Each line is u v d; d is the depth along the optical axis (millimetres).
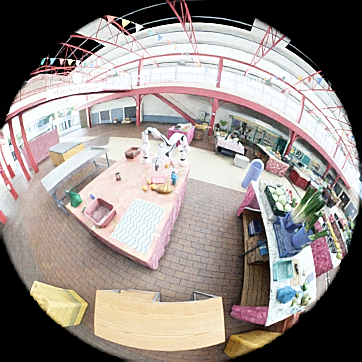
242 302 793
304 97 2594
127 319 310
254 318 342
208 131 8417
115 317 293
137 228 1077
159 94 9797
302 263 548
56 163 3220
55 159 3000
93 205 1098
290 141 5806
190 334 251
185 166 2164
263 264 1263
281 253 796
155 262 1246
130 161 2157
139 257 838
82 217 1022
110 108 11661
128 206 1289
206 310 432
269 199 1357
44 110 4503
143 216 1208
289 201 1380
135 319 328
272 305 313
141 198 1419
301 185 3809
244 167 4431
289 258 700
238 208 2502
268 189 1441
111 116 12554
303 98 2726
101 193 1389
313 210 593
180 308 456
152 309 429
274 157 4220
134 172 1862
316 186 3093
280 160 4122
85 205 1171
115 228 1026
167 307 458
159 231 1087
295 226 841
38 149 3256
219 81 5370
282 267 641
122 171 1858
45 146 3850
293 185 4009
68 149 2617
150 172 1900
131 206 1294
